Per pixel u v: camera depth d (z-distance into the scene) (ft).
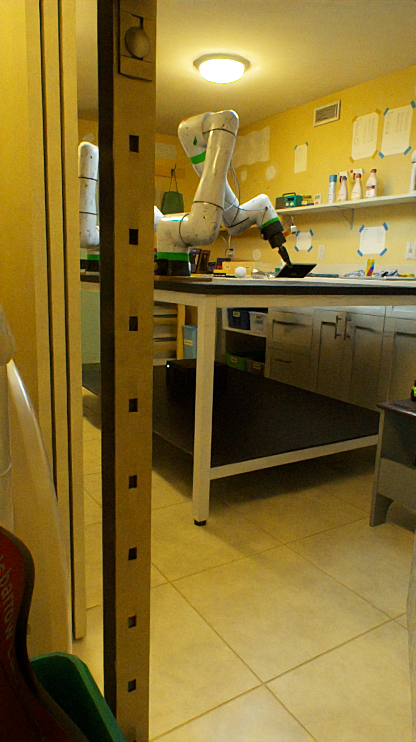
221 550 5.754
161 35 9.562
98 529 6.130
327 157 12.656
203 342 5.814
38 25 3.276
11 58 3.602
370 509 6.881
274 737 3.459
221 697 3.770
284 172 14.000
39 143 3.408
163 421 7.904
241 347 14.238
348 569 5.462
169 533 6.089
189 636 4.388
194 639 4.354
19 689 0.623
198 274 14.999
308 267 7.931
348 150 12.090
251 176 15.214
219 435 7.316
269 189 14.579
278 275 8.138
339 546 5.919
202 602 4.843
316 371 10.777
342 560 5.630
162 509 6.692
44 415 3.766
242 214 7.656
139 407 1.059
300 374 11.238
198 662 4.100
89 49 10.278
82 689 0.963
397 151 10.975
